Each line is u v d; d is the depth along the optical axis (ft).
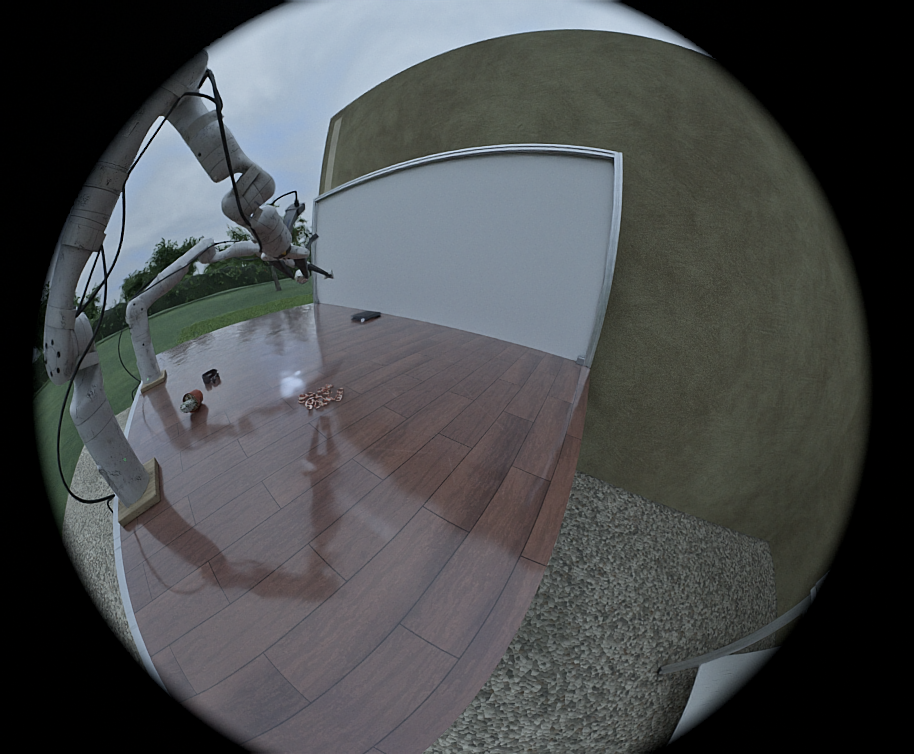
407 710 0.226
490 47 1.313
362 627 0.485
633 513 3.223
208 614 0.265
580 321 2.620
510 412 1.716
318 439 1.283
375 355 2.459
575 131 1.988
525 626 1.830
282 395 1.638
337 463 1.148
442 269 3.323
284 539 0.709
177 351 2.335
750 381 1.763
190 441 0.983
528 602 0.607
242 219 0.770
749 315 1.540
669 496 3.153
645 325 2.777
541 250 2.521
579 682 0.961
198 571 0.393
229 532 0.629
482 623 0.543
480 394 1.912
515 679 1.185
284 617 0.425
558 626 1.763
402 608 0.577
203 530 0.567
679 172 1.402
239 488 0.848
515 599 0.623
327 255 4.559
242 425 1.255
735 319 1.747
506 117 2.382
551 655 1.411
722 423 2.256
